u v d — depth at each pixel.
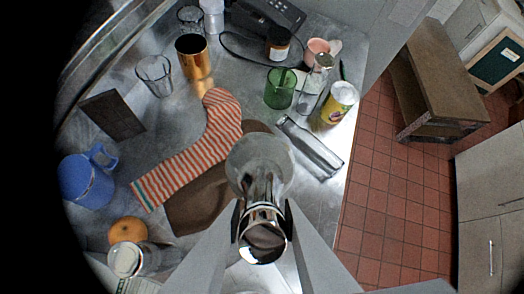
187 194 0.437
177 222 0.426
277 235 0.129
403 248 1.436
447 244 1.527
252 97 0.612
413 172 1.736
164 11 0.546
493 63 2.102
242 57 0.661
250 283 0.401
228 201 0.453
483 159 1.496
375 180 1.617
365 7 0.881
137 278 0.362
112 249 0.234
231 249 0.436
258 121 0.566
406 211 1.567
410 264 1.396
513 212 1.140
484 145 1.527
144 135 0.489
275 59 0.677
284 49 0.651
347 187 1.536
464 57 2.199
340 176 0.572
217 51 0.653
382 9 0.870
